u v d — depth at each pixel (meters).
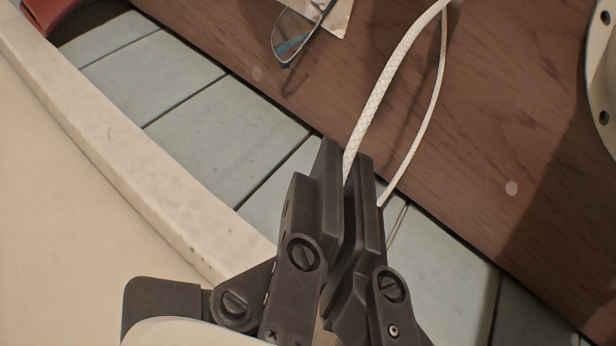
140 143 0.283
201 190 0.273
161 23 0.429
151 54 0.383
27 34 0.327
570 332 0.305
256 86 0.378
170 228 0.249
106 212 0.257
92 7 0.415
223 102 0.365
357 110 0.336
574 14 0.223
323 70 0.338
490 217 0.309
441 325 0.275
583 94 0.238
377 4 0.295
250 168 0.321
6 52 0.316
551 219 0.282
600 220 0.259
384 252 0.129
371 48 0.311
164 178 0.269
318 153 0.145
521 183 0.286
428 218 0.347
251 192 0.308
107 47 0.371
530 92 0.260
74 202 0.252
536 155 0.273
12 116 0.279
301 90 0.355
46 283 0.207
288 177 0.327
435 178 0.322
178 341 0.072
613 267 0.262
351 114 0.340
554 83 0.248
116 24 0.403
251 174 0.317
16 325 0.182
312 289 0.101
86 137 0.271
